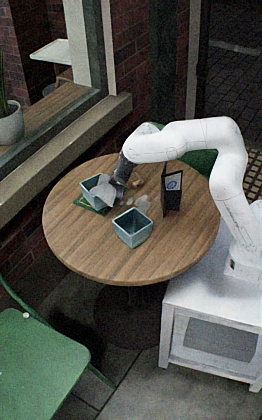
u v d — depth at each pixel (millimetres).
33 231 1569
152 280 1073
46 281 1808
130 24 1581
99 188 1184
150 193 1306
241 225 924
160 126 1470
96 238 1181
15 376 1141
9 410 1062
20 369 1158
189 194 1293
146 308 1755
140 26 1655
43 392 1103
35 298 1777
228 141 890
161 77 1926
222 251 1273
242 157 919
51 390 1107
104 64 1610
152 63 1851
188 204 1260
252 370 1399
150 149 944
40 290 1790
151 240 1163
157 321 1723
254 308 1114
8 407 1069
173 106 2201
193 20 2105
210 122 899
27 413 1056
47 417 1046
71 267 1121
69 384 1119
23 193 1346
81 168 1421
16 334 1247
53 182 1563
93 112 1631
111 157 1456
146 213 1243
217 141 897
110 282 1083
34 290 1743
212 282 1191
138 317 1732
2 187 1323
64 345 1214
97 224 1221
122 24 1531
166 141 917
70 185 1358
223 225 1353
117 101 1685
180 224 1201
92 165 1429
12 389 1110
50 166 1423
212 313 1115
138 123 2013
